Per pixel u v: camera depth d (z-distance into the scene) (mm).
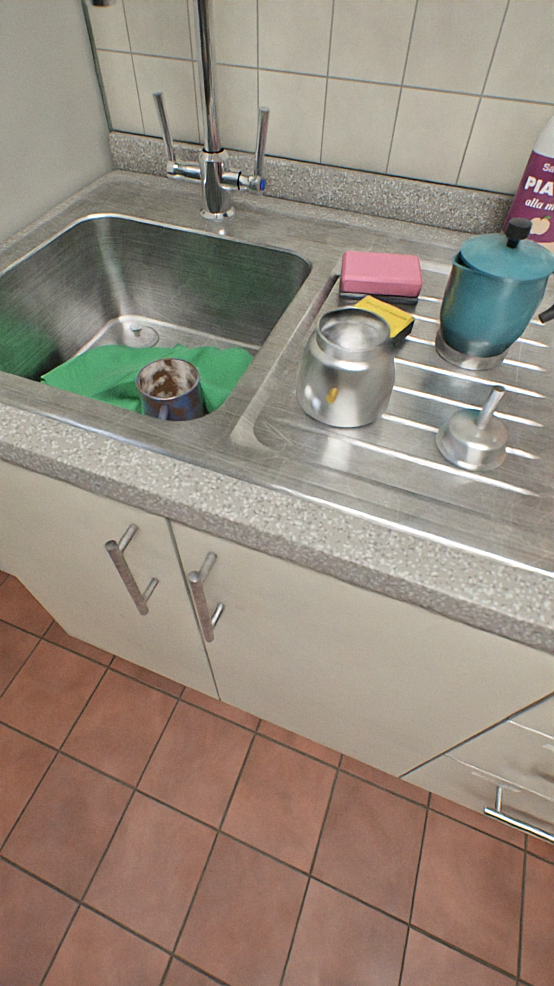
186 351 702
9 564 845
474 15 543
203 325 792
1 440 436
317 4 584
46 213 713
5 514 650
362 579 381
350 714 755
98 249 739
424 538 378
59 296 702
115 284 784
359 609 469
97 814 1010
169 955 881
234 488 406
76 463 421
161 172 792
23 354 669
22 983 857
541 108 580
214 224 693
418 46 579
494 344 477
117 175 801
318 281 603
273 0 596
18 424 448
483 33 551
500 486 416
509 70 565
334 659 598
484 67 571
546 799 707
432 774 846
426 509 393
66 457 425
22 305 647
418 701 599
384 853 976
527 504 405
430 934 905
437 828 1003
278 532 380
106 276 771
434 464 427
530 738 554
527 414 471
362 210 721
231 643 708
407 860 970
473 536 376
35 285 658
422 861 969
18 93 629
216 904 925
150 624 796
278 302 712
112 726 1112
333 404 432
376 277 563
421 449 441
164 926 905
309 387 438
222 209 690
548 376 507
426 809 1023
